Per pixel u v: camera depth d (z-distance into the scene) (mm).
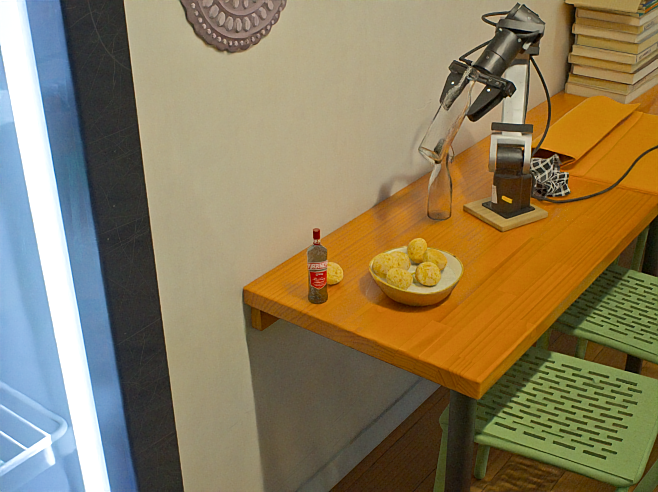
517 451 1843
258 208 1809
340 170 2008
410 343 1643
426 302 1719
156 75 1490
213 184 1680
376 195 2162
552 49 2763
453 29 2239
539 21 1732
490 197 2154
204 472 1910
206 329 1782
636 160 2353
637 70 2748
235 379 1907
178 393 1767
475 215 2091
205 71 1580
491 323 1697
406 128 2188
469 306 1751
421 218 2094
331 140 1948
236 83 1654
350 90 1953
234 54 1628
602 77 2790
